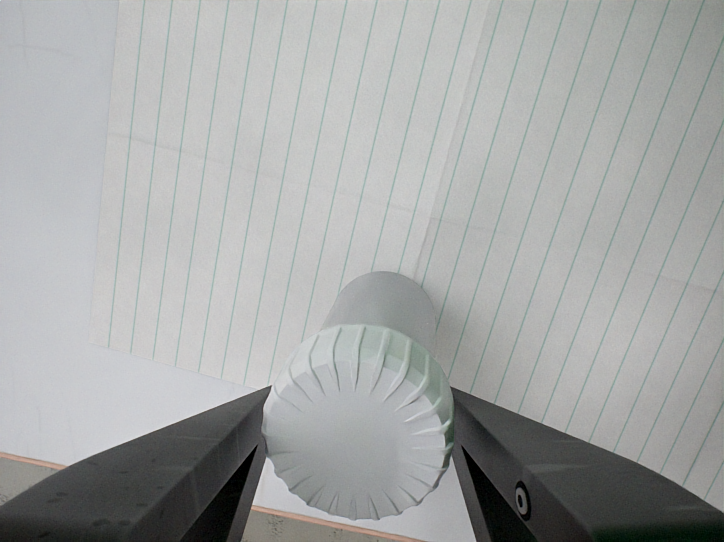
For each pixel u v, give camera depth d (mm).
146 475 84
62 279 193
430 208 170
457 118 161
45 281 194
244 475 119
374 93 162
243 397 128
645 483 81
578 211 164
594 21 150
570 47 152
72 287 194
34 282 195
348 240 176
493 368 181
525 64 155
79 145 179
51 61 173
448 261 173
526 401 183
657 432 180
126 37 167
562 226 166
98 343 198
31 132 180
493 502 113
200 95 169
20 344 203
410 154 166
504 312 176
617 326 172
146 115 173
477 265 173
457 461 129
